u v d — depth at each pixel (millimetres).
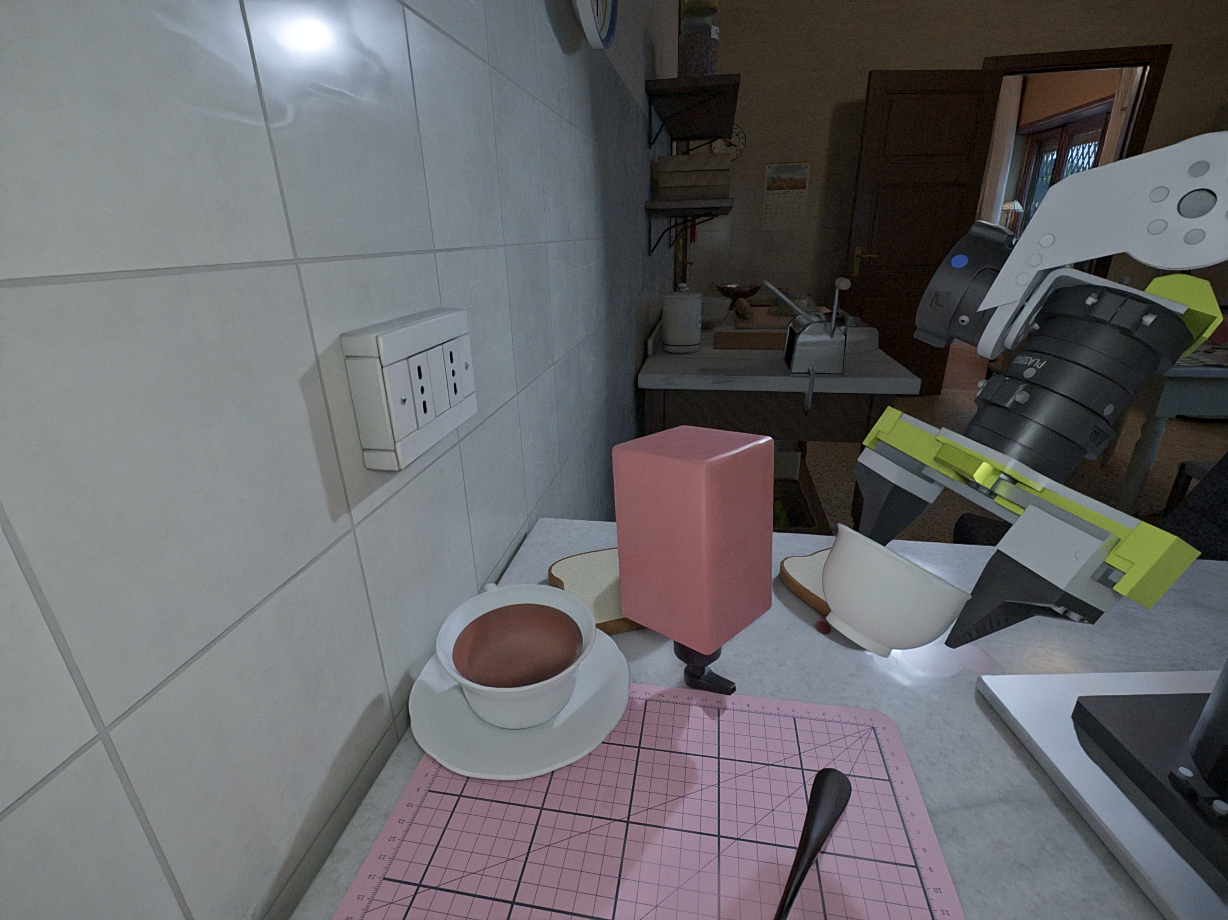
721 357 1672
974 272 320
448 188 437
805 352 1408
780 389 1450
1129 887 283
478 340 505
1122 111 5057
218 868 251
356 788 351
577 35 795
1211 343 2124
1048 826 312
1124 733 336
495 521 565
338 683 329
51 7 175
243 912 266
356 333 315
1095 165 5959
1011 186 7466
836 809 317
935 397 4263
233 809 258
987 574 298
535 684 332
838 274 4195
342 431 323
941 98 3568
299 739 299
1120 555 256
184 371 225
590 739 349
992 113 3612
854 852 299
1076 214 277
